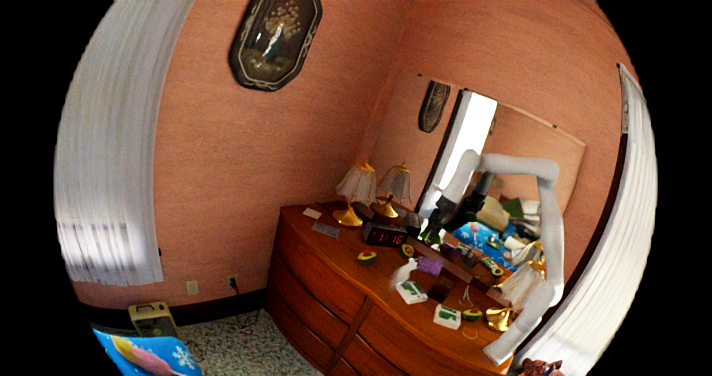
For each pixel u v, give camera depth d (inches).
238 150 39.20
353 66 48.08
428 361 27.64
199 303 43.80
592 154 27.15
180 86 27.05
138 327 27.07
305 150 49.64
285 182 49.53
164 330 31.67
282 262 49.68
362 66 49.67
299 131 46.59
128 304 28.06
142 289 31.28
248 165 41.86
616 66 16.85
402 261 45.08
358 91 52.26
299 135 47.00
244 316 54.45
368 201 48.36
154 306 31.25
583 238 28.36
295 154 48.32
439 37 46.13
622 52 11.46
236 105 35.39
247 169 42.04
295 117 44.53
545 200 27.43
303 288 44.39
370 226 47.20
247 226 47.03
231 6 25.95
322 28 38.91
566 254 30.75
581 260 27.56
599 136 25.51
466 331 29.90
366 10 42.76
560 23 26.11
